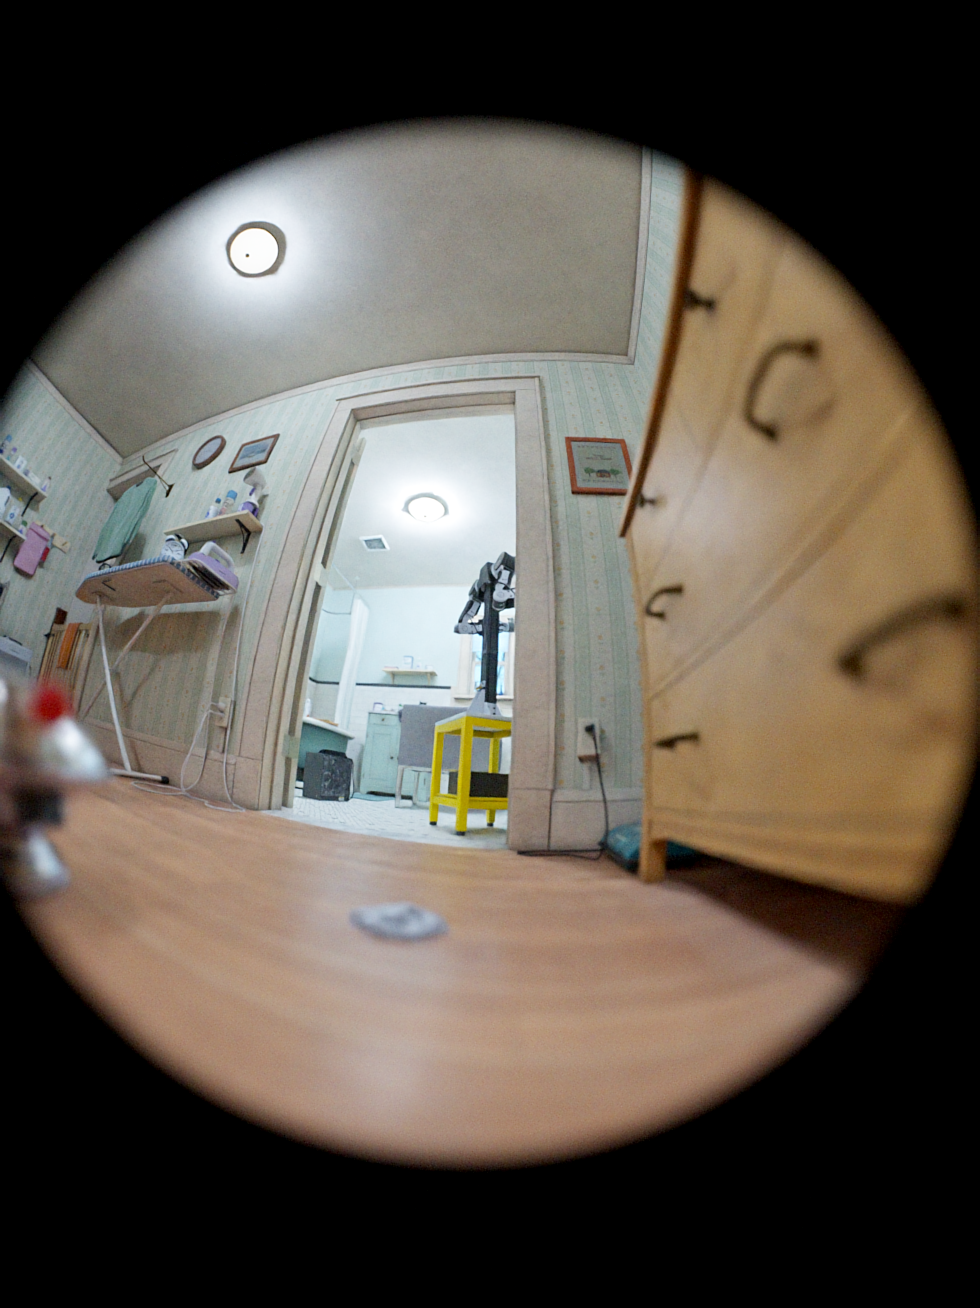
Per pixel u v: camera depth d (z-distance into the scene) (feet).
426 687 14.223
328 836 3.353
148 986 0.465
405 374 6.577
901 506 0.414
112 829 1.511
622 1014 0.658
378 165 2.688
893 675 0.475
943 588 0.330
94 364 4.844
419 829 4.822
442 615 15.174
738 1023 0.475
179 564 4.214
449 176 2.956
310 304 5.118
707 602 1.512
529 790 3.743
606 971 0.932
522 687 4.127
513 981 0.912
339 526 6.271
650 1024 0.584
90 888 0.769
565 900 1.819
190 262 3.581
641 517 2.495
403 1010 0.709
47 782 0.605
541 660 4.196
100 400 5.895
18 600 5.251
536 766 3.827
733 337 0.895
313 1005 0.653
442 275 4.756
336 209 3.364
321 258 4.232
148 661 5.158
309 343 5.972
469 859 3.012
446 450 9.010
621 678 4.055
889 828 0.411
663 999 0.691
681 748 1.764
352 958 0.982
